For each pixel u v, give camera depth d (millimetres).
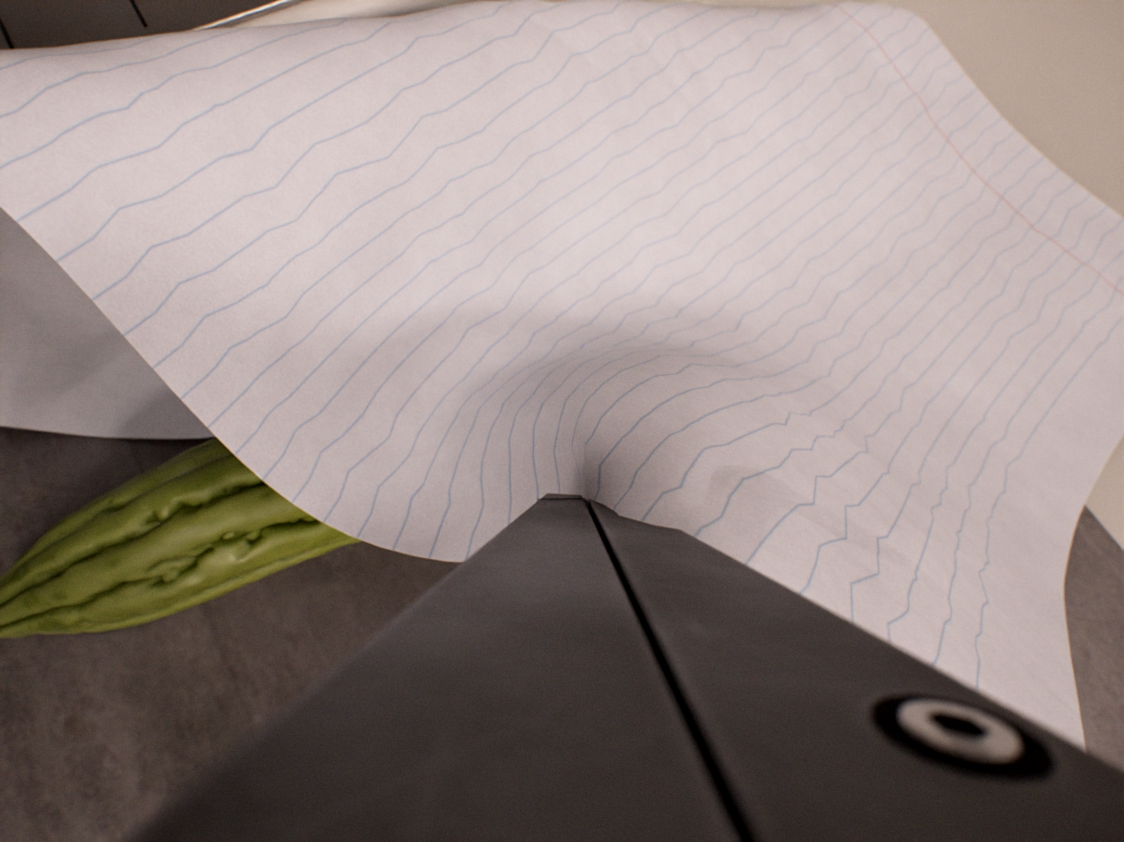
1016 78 264
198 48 119
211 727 170
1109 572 199
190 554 154
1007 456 198
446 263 157
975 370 215
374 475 138
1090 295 231
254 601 181
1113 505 207
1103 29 276
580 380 131
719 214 206
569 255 184
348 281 139
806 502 106
